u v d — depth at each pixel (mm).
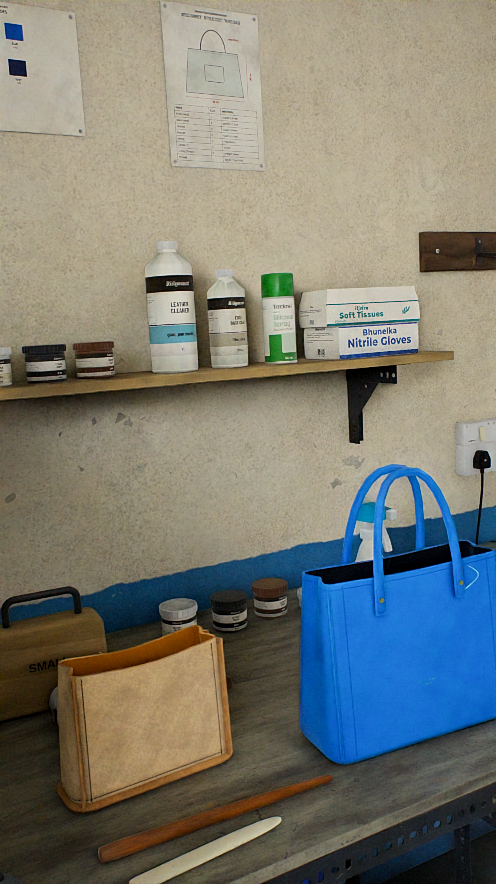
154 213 1534
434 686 1082
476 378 1978
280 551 1750
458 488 1986
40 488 1481
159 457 1589
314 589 1056
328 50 1683
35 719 1211
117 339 1523
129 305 1528
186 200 1563
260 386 1685
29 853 901
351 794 976
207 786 1009
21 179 1411
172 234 1556
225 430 1655
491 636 1122
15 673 1200
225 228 1609
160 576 1617
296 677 1301
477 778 998
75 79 1436
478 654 1113
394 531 1901
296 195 1680
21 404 1449
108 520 1551
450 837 2091
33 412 1461
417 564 1160
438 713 1085
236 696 1246
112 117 1477
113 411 1534
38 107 1410
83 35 1438
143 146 1511
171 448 1600
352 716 1030
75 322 1481
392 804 952
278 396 1708
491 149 1925
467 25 1852
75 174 1455
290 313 1545
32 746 1132
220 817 929
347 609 1026
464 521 2006
